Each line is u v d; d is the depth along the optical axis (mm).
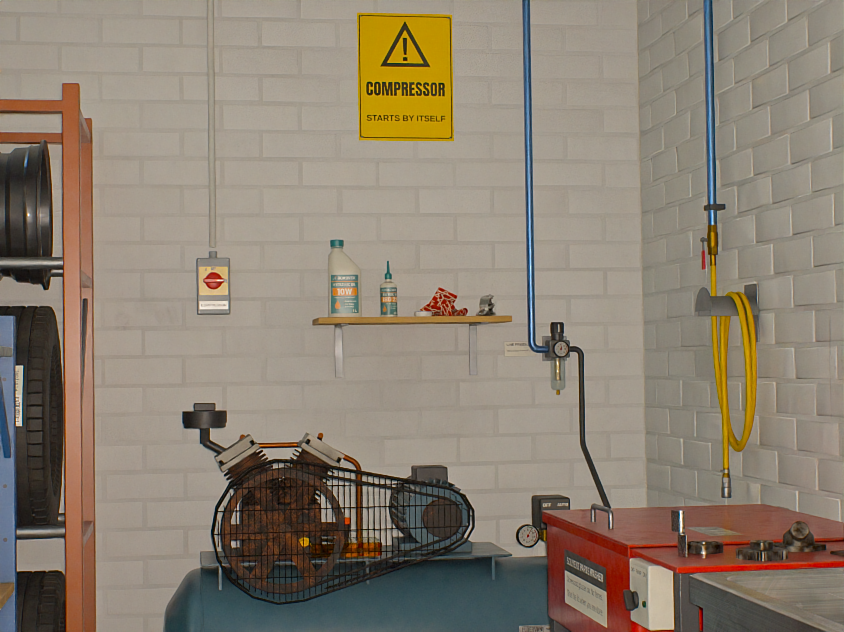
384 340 4711
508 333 4773
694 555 2792
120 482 4572
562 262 4807
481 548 4342
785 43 3685
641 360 4838
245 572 4067
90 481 4477
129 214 4603
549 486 4777
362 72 4724
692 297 4375
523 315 4782
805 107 3572
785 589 2541
